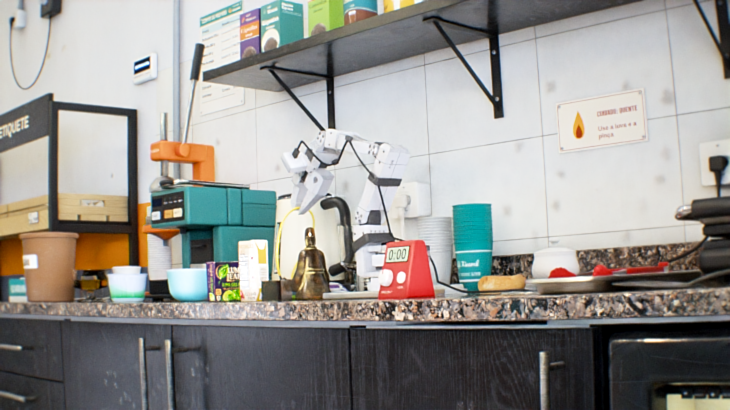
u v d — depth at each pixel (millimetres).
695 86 1595
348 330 1386
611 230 1715
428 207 2031
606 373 1102
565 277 1195
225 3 2604
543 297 1110
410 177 2081
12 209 2942
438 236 1863
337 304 1363
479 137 1947
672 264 1597
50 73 3414
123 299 1980
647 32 1667
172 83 2781
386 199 1592
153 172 2838
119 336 1860
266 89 2370
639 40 1680
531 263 1816
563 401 1113
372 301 1314
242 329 1565
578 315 1073
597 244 1736
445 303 1218
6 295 3657
